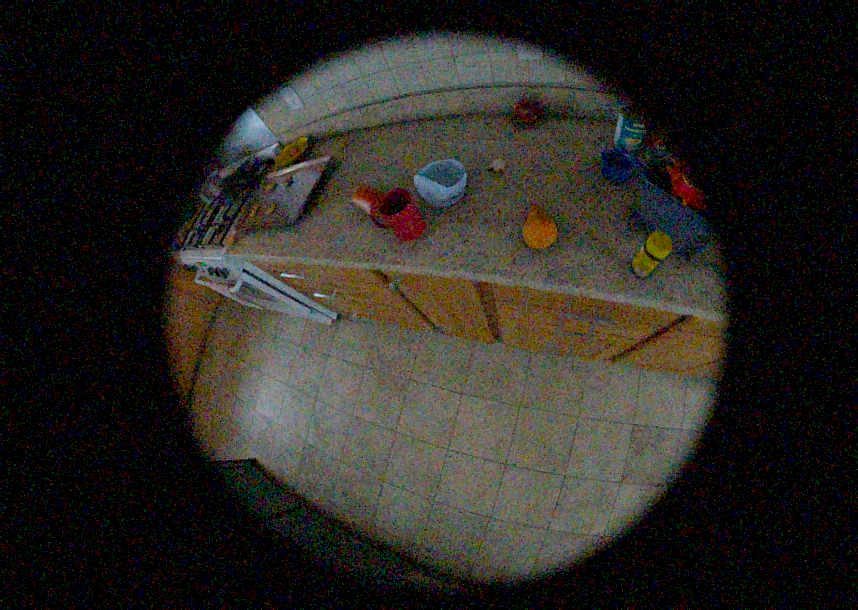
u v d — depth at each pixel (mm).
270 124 871
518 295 653
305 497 1335
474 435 1258
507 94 632
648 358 878
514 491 1110
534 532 1004
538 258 509
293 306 1320
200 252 969
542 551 952
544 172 580
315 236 706
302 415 1536
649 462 969
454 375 1390
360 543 1043
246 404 1695
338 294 1115
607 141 572
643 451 999
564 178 560
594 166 552
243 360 1849
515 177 595
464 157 663
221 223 972
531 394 1258
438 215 609
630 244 466
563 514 1003
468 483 1178
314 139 951
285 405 1595
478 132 693
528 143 629
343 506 1268
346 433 1424
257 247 790
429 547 1088
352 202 713
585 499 1002
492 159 635
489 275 525
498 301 728
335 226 696
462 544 1061
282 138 947
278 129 904
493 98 659
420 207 633
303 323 1781
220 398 1801
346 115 813
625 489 959
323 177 817
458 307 888
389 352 1529
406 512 1188
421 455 1284
